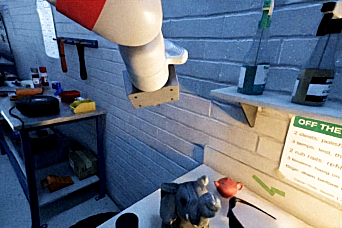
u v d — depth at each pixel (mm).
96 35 1629
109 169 1935
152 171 1406
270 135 774
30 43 3057
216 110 925
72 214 1831
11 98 1780
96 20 198
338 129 636
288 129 728
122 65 1440
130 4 189
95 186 2157
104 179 1966
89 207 1901
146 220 688
